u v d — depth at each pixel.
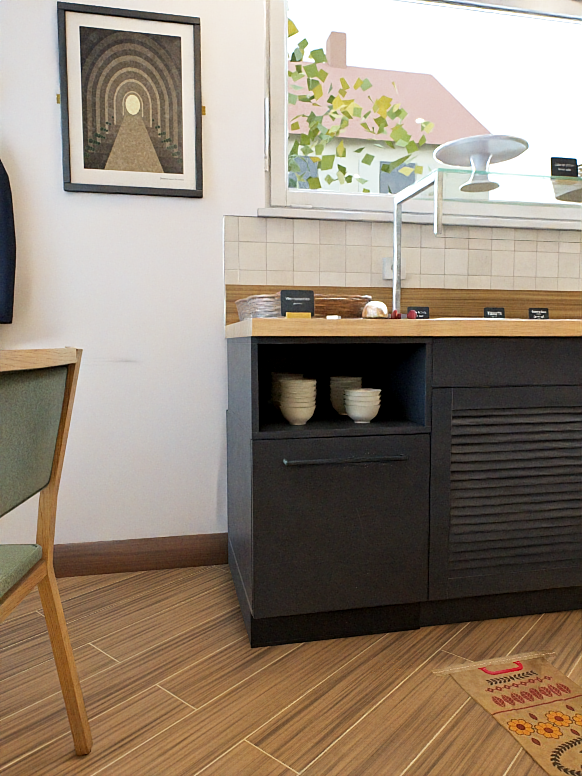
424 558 1.621
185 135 2.030
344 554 1.570
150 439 2.102
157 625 1.715
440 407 1.594
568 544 1.728
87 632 1.675
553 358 1.655
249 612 1.600
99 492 2.079
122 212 2.018
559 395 1.669
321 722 1.277
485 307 2.303
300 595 1.553
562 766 1.136
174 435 2.119
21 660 1.528
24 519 2.033
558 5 2.396
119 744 1.208
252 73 2.071
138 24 1.968
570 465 1.711
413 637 1.643
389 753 1.180
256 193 2.109
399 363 1.754
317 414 1.851
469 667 1.478
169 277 2.069
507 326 1.592
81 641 1.624
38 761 1.159
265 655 1.550
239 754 1.178
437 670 1.467
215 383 2.134
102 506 2.086
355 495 1.562
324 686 1.410
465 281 2.304
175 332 2.089
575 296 2.398
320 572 1.560
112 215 2.012
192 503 2.153
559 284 2.393
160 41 1.987
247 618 1.646
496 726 1.262
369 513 1.575
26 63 1.917
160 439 2.109
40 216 1.964
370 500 1.573
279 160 2.209
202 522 2.167
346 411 1.663
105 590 1.958
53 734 1.239
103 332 2.037
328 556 1.561
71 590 1.958
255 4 2.054
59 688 1.404
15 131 1.927
